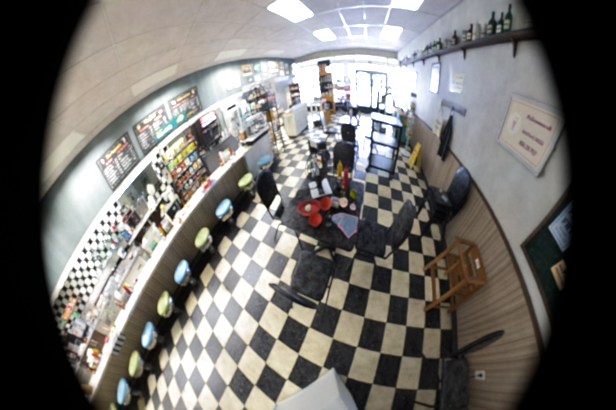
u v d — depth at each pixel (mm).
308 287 1081
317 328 1157
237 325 1199
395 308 1056
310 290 1060
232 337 1084
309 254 1298
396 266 1381
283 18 1657
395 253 1500
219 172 2359
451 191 1030
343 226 1082
